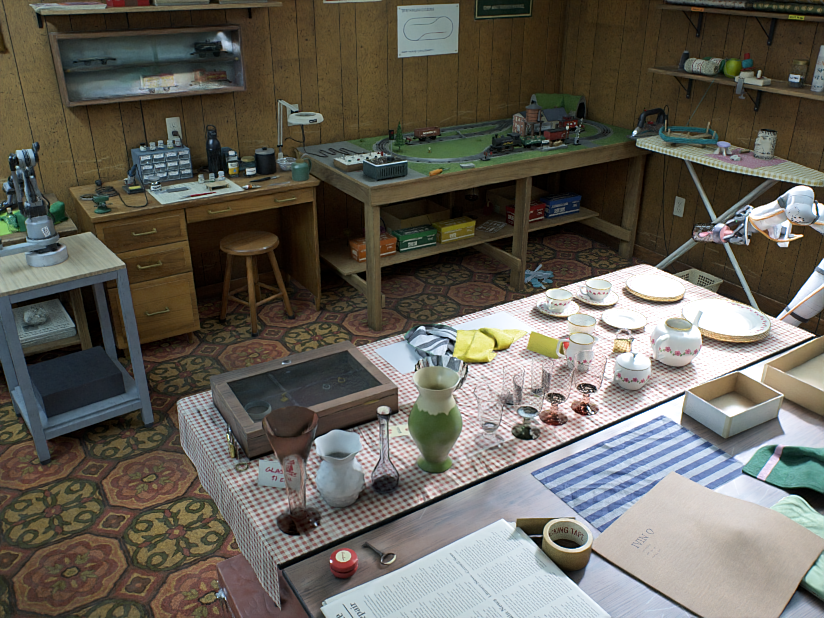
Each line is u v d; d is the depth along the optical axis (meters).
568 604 1.337
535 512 1.591
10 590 2.341
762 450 1.783
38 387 2.945
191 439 1.893
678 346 2.091
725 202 4.218
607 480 1.686
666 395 2.008
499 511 1.593
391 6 4.221
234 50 3.795
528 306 2.502
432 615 1.314
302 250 4.107
